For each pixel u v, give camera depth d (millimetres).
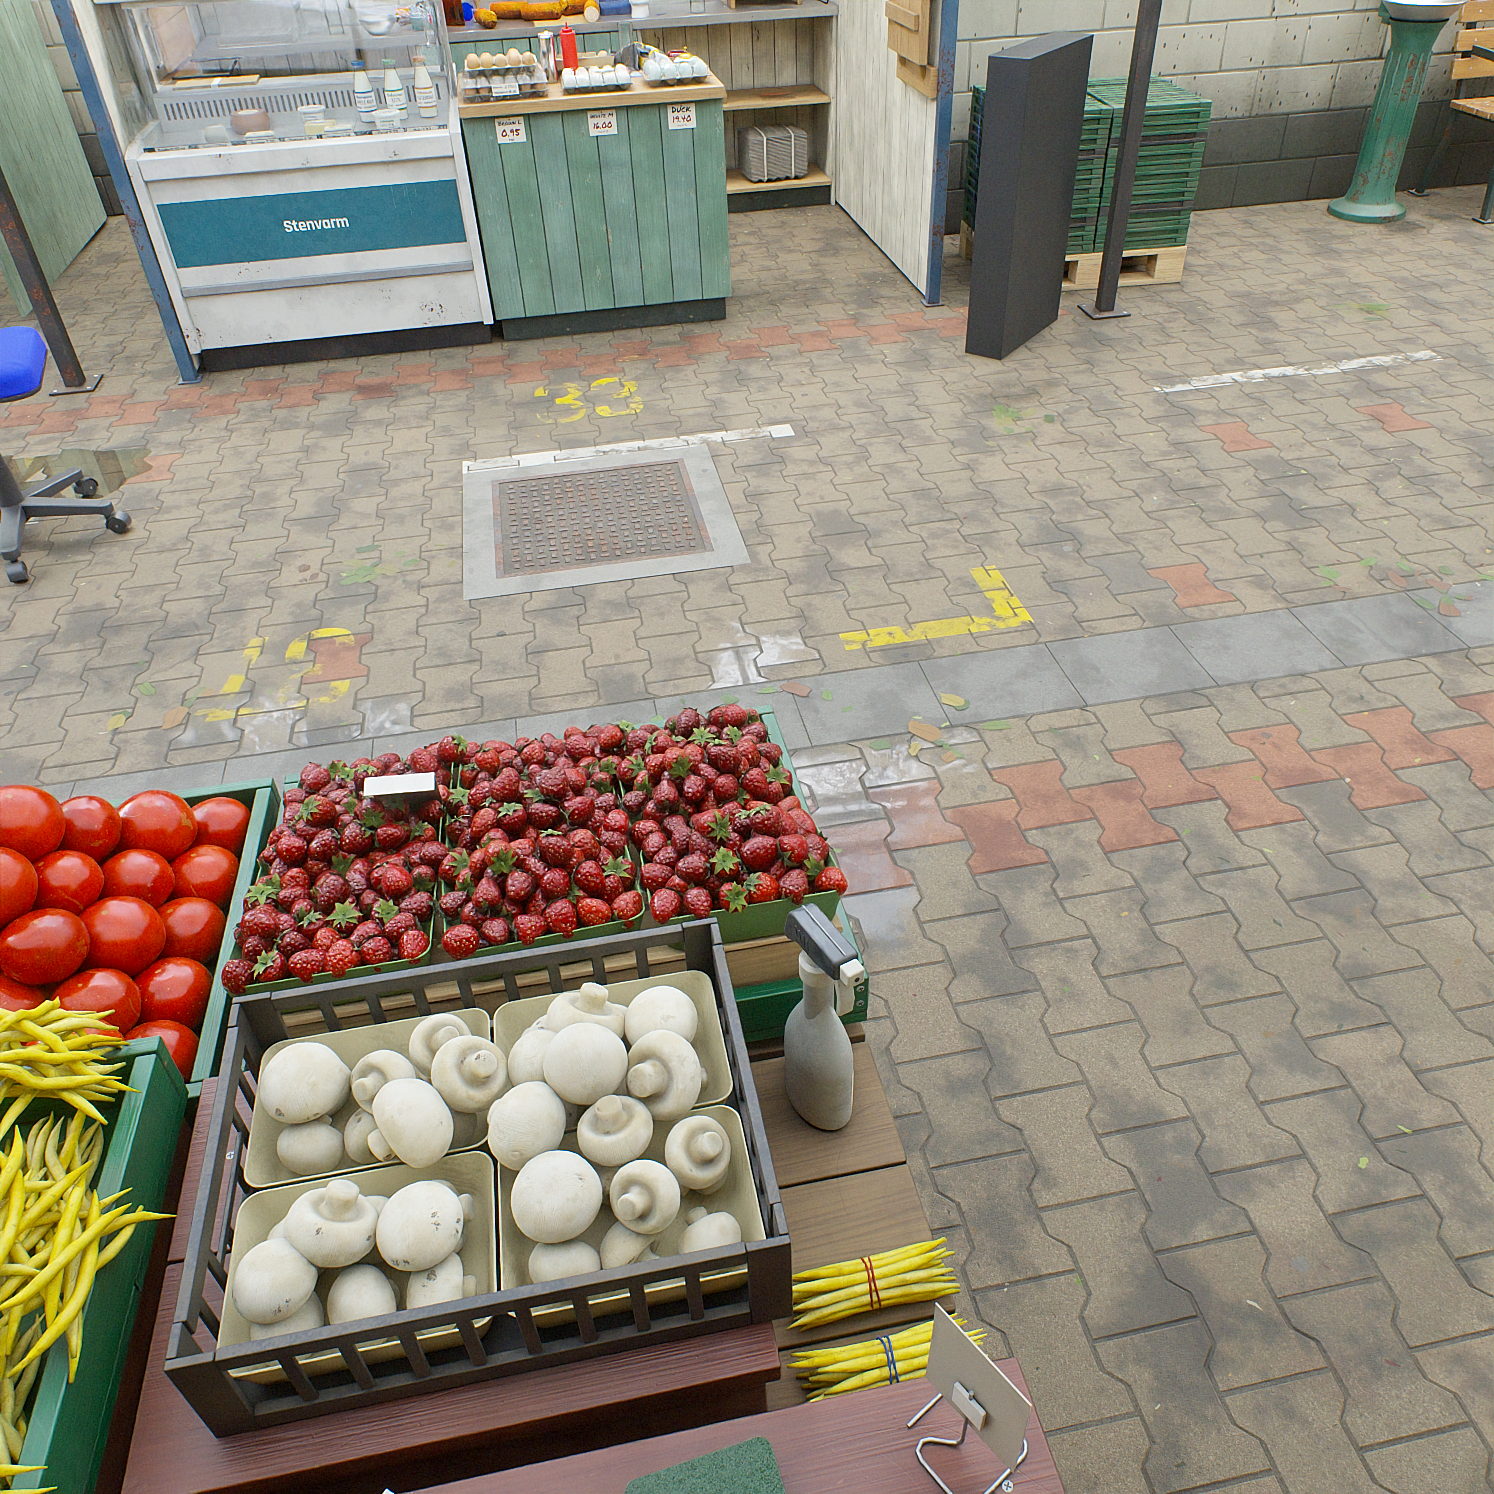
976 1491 751
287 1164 903
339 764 1389
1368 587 3124
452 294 4552
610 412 4168
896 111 4926
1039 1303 1698
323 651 3062
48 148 5636
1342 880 2315
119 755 2755
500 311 4626
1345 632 2971
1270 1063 1996
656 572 3309
